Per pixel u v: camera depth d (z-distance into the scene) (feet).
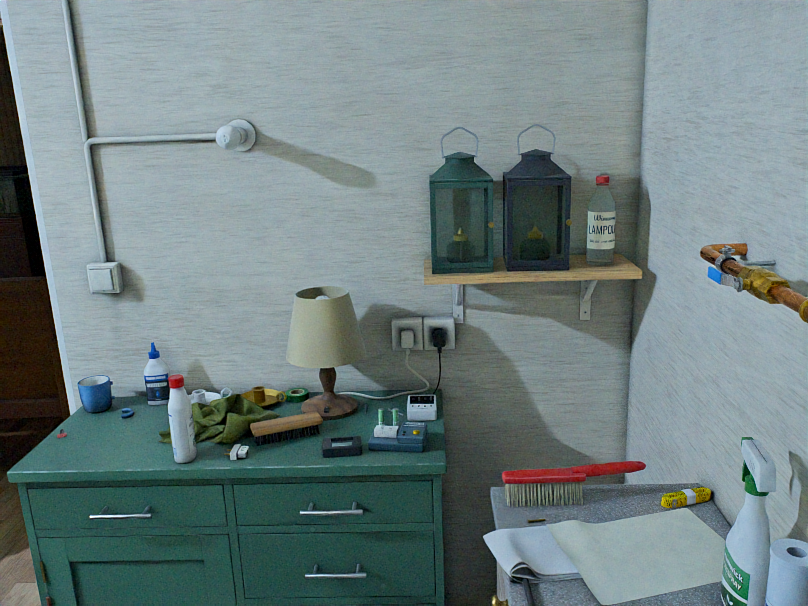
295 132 6.094
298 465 5.343
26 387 11.680
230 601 5.709
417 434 5.471
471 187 5.606
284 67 5.956
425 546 5.530
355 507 5.368
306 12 5.838
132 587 5.728
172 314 6.554
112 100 6.062
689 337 5.041
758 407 4.003
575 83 5.931
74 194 6.283
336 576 5.456
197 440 5.766
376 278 6.415
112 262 6.400
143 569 5.681
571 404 6.688
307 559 5.588
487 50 5.880
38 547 5.630
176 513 5.509
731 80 4.235
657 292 5.722
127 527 5.555
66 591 5.723
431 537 5.508
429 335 6.399
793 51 3.517
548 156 5.750
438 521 5.470
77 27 5.914
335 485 5.411
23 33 5.938
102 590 5.743
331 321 5.849
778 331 3.748
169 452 5.622
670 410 5.489
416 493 5.411
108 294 6.519
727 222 4.347
